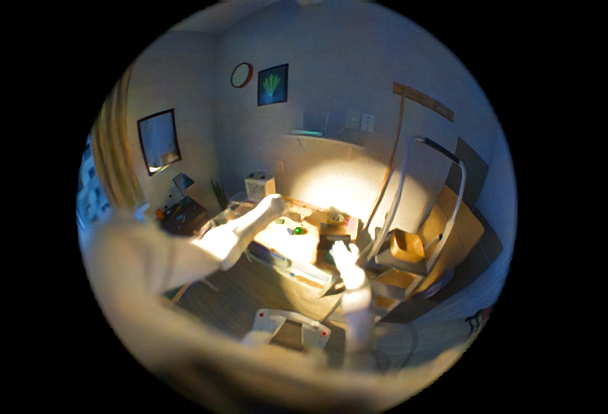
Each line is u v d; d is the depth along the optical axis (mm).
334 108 613
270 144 981
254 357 53
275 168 1103
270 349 119
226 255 261
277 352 112
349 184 872
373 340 147
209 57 433
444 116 227
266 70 550
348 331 206
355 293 298
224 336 608
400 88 315
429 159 459
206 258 201
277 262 1181
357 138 665
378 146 624
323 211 1022
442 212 444
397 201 415
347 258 481
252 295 1025
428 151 439
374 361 91
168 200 908
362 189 841
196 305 775
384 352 424
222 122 1050
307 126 766
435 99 208
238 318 800
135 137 310
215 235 285
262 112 826
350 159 764
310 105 662
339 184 911
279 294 1066
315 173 955
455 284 276
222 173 1557
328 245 700
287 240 773
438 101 197
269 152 1033
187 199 1005
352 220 933
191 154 1022
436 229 477
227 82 714
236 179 1469
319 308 953
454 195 329
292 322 533
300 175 1028
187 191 1128
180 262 129
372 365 82
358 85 447
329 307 955
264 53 449
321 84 537
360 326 194
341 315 732
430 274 392
